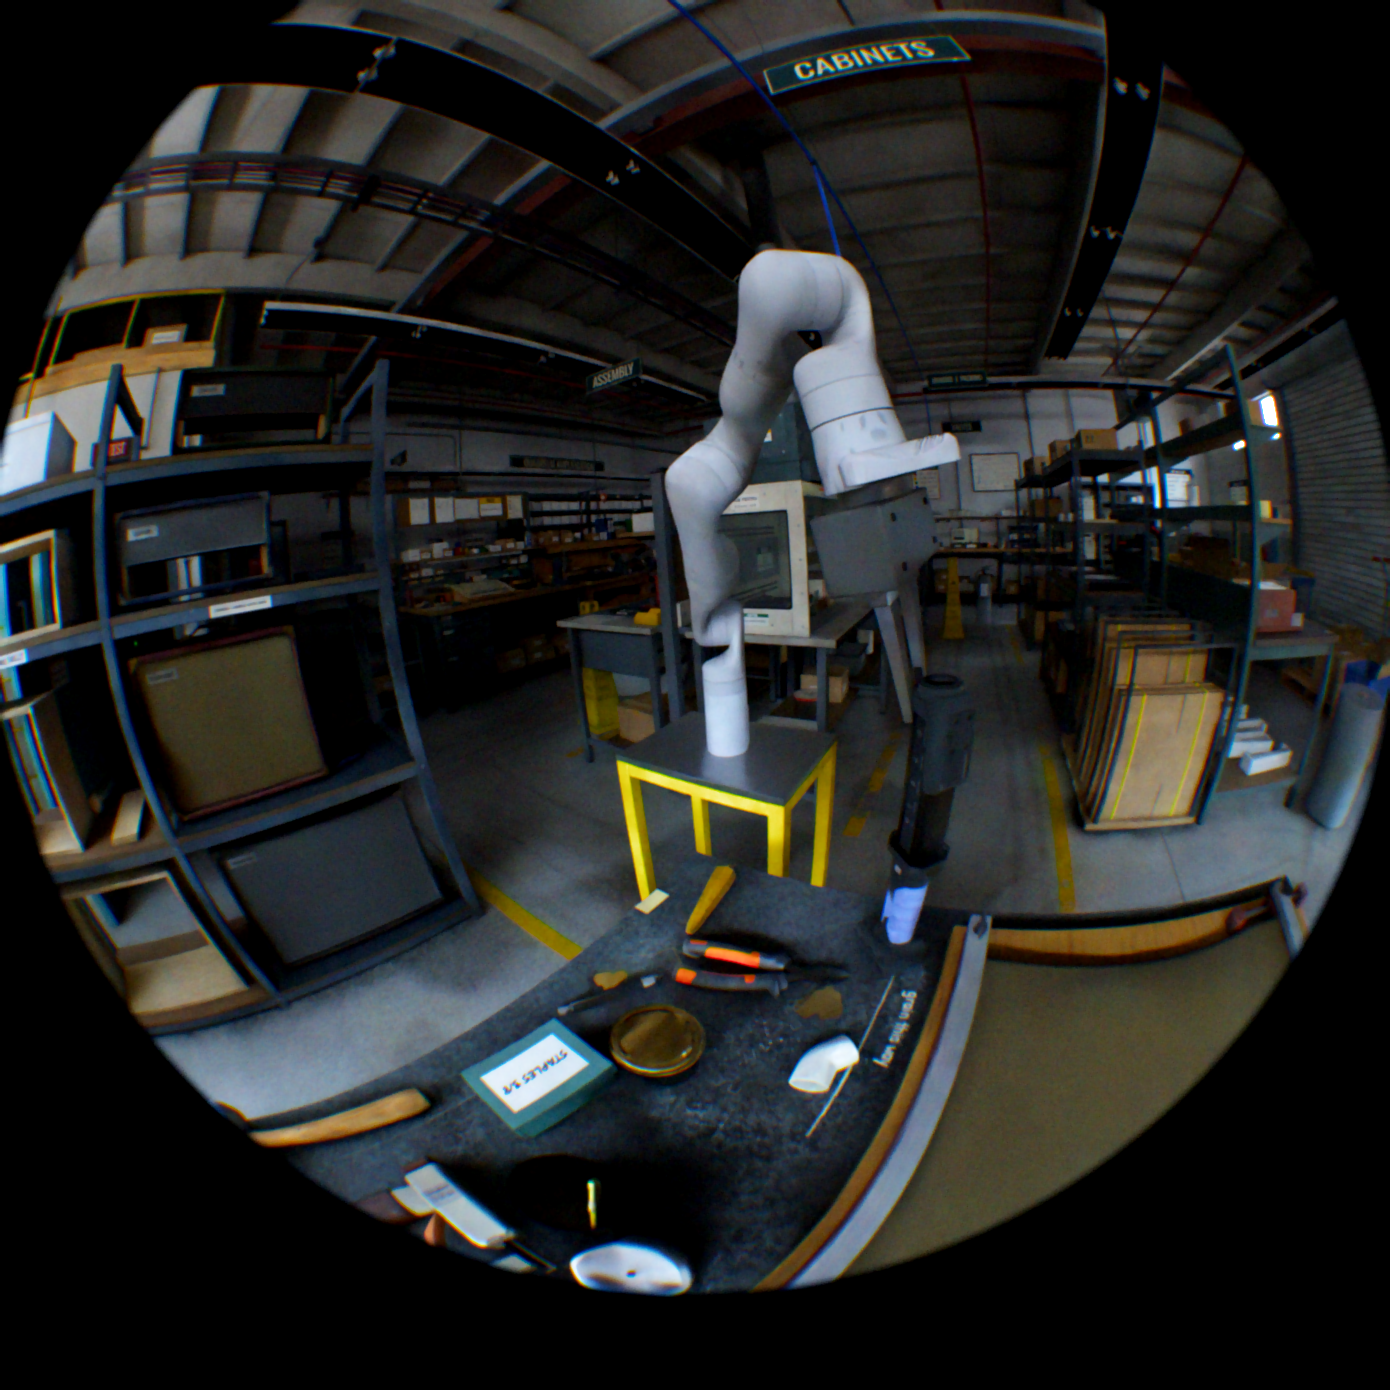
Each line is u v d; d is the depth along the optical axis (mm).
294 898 781
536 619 5758
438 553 4027
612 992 348
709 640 930
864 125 1484
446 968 997
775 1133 165
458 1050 236
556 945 1203
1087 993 172
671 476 568
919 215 2386
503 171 1827
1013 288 3185
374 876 1056
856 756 2477
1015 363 5277
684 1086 231
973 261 2900
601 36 879
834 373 294
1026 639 3935
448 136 1346
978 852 1421
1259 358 1154
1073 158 1081
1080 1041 125
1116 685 1295
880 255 3123
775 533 2777
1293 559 1628
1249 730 939
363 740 1301
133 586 530
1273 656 660
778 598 2157
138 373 818
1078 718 1906
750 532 2496
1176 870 750
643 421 8978
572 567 5709
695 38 949
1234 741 927
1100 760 1326
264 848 749
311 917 808
